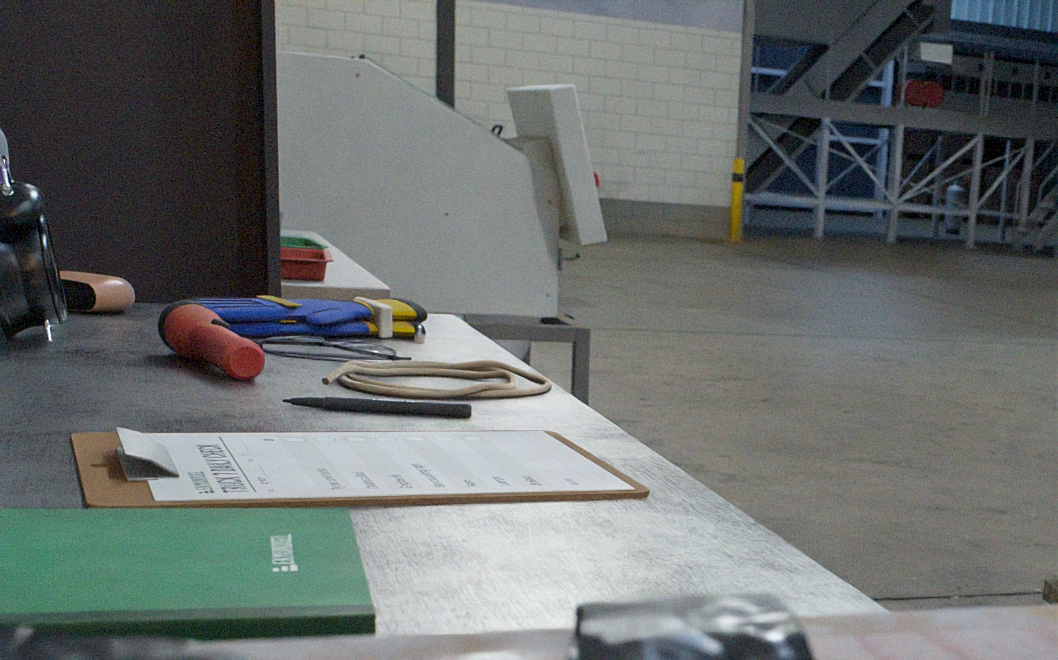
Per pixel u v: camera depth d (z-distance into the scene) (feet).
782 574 2.885
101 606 2.221
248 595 2.329
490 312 14.217
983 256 73.688
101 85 6.844
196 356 4.691
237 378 4.438
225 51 7.007
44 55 6.727
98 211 6.968
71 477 3.153
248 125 7.125
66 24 6.731
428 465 3.482
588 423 4.250
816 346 32.565
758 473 19.096
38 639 0.932
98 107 6.862
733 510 3.367
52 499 2.970
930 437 22.717
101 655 0.924
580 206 13.984
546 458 3.668
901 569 15.131
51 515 2.676
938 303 45.619
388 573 2.674
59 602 2.222
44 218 4.773
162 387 4.237
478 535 2.976
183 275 7.178
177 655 0.926
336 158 13.342
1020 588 14.811
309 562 2.529
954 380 29.131
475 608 2.520
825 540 16.023
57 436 3.519
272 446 3.540
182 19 6.905
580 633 1.310
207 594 2.317
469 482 3.350
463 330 5.981
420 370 4.801
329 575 2.466
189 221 7.129
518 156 13.956
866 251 69.392
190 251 7.163
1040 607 1.547
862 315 40.051
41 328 5.107
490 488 3.310
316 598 2.343
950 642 1.373
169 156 7.026
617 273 46.394
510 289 14.237
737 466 19.411
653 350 29.694
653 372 26.819
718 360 29.074
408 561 2.758
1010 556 16.023
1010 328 39.999
